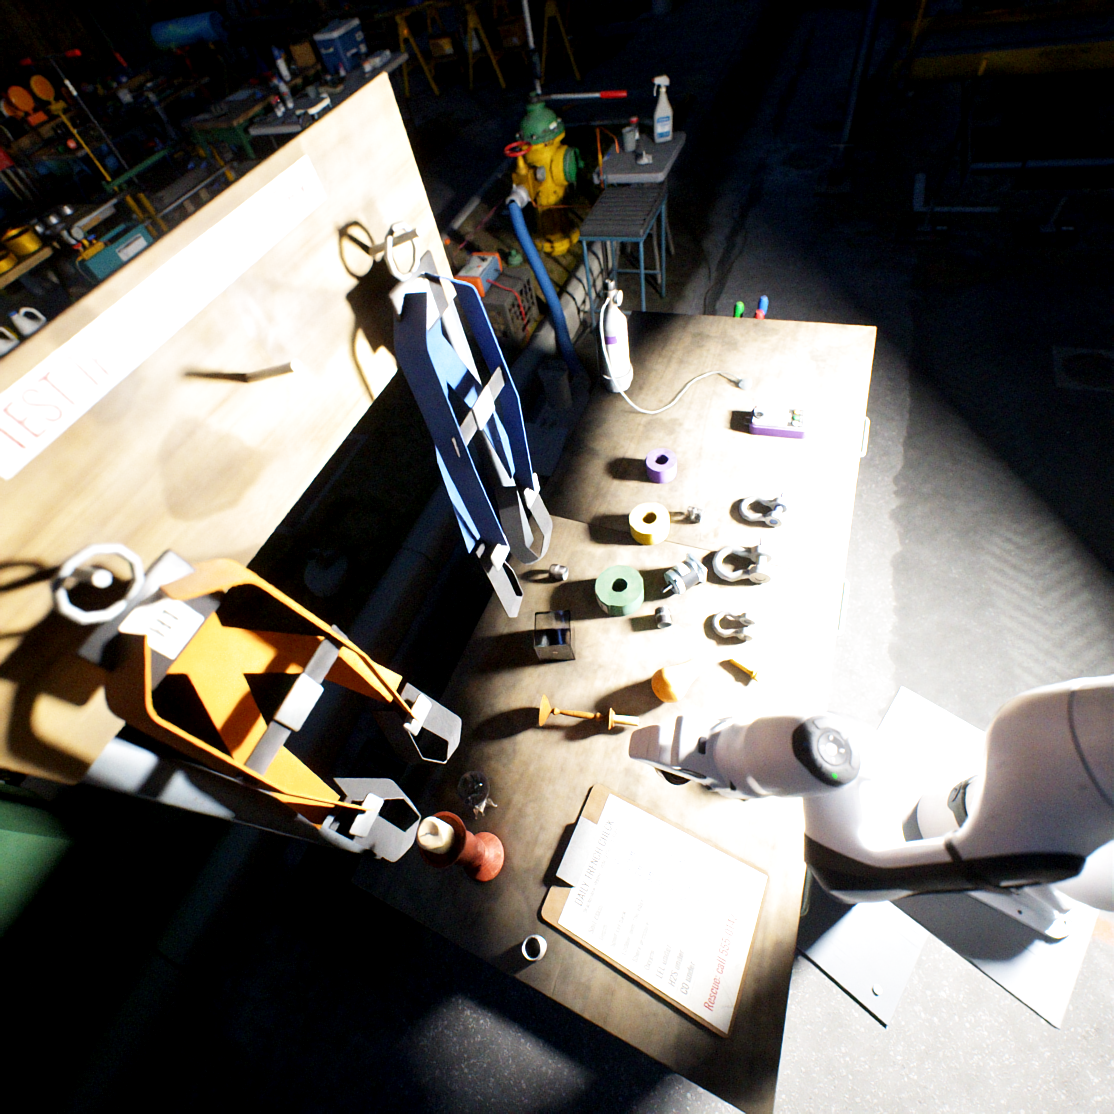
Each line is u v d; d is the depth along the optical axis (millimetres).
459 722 1006
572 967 864
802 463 1340
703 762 663
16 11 8407
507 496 1086
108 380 433
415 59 6433
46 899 1620
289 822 756
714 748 669
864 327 1574
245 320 529
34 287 5163
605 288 1377
